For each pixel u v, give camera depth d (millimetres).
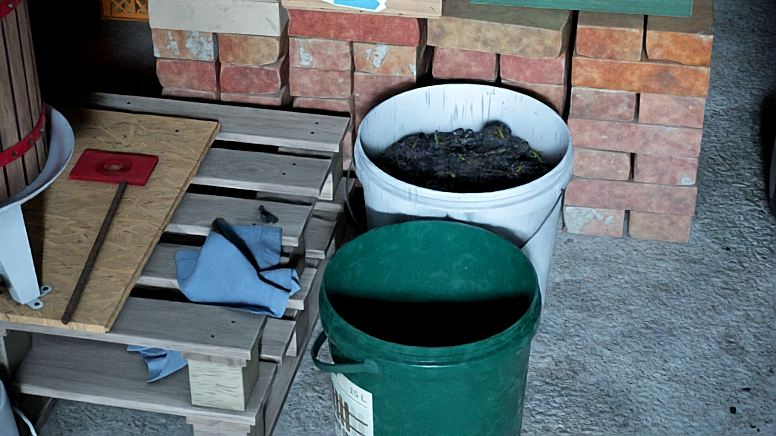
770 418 2666
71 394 2509
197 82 3045
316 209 2956
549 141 2816
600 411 2681
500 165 2797
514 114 2863
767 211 3173
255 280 2479
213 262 2535
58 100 3004
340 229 3026
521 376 2443
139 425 2656
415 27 2911
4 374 2521
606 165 3012
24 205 2683
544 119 2814
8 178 2390
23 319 2438
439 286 2626
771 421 2659
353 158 2806
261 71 3010
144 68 3662
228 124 2930
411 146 2780
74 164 2789
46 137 2503
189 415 2482
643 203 3046
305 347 2810
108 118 2918
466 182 2726
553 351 2813
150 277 2542
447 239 2576
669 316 2894
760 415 2672
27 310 2445
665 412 2679
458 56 2937
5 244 2426
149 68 3662
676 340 2837
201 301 2502
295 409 2688
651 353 2807
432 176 2741
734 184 3254
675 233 3075
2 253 2424
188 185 2745
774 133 3418
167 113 2963
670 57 2866
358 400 2417
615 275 2998
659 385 2736
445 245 2582
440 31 2912
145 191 2717
